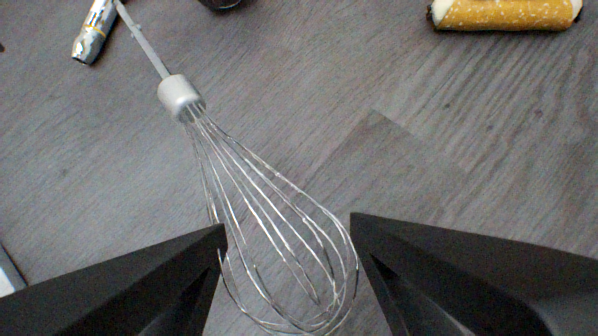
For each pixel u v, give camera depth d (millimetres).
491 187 250
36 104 355
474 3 263
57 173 324
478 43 285
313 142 286
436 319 76
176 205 291
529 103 263
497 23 269
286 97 303
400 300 81
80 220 304
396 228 80
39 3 401
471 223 245
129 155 315
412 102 280
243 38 331
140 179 305
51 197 317
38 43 381
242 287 261
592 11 276
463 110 271
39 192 321
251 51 325
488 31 287
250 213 277
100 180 313
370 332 236
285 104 301
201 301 86
